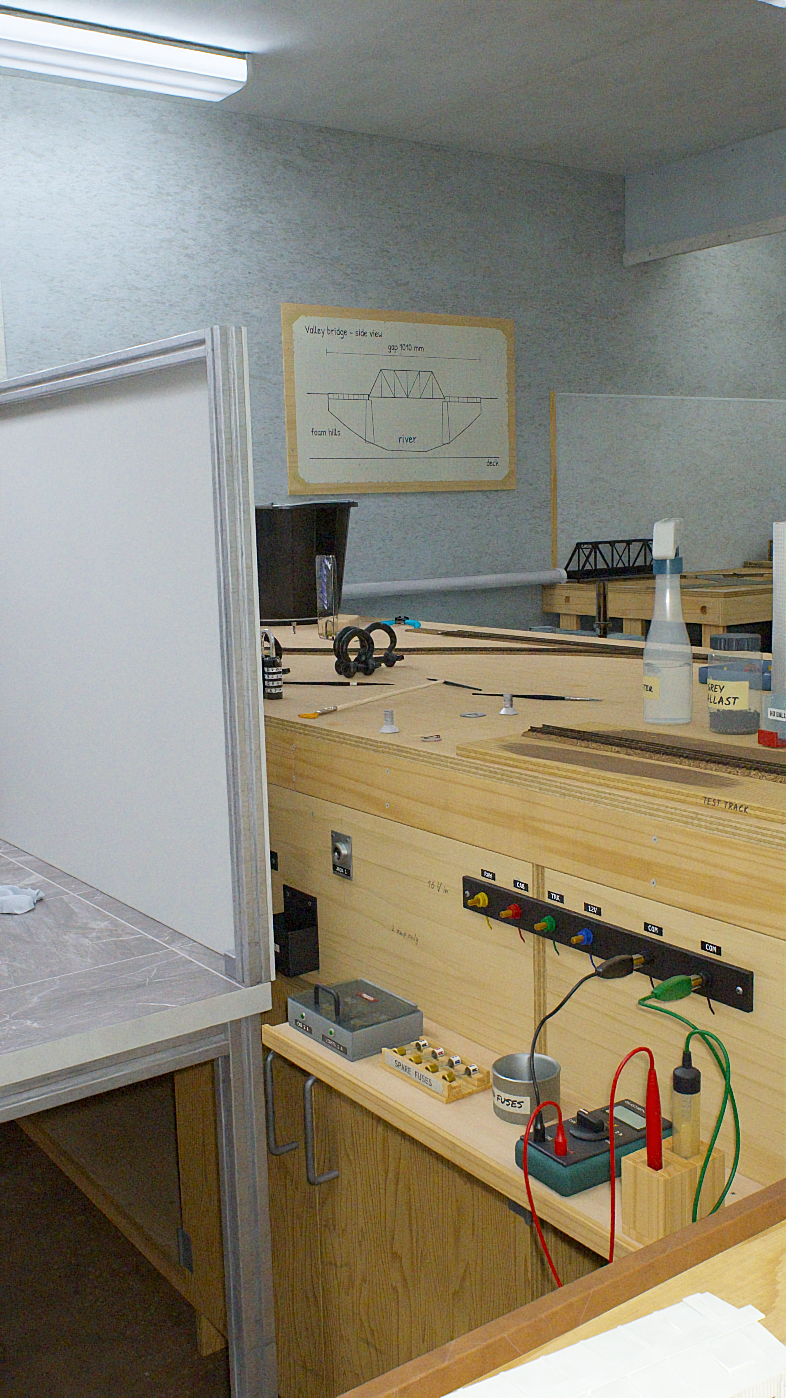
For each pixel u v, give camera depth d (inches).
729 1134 43.50
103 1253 92.88
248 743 58.38
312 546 112.93
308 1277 67.23
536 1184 42.96
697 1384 12.48
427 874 55.94
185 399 60.60
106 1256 92.50
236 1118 60.13
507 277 153.41
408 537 148.98
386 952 59.19
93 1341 83.06
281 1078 67.29
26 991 59.68
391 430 145.87
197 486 60.59
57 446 73.11
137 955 64.07
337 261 140.00
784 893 40.57
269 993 60.04
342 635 79.99
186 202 129.45
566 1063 49.86
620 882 46.42
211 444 56.71
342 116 133.98
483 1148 45.46
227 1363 80.53
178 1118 78.43
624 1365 12.60
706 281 172.49
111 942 66.12
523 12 106.86
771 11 108.30
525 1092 46.80
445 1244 56.72
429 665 83.77
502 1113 47.38
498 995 52.83
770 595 142.60
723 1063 43.38
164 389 62.16
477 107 132.30
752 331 178.58
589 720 61.32
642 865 45.44
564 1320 16.35
